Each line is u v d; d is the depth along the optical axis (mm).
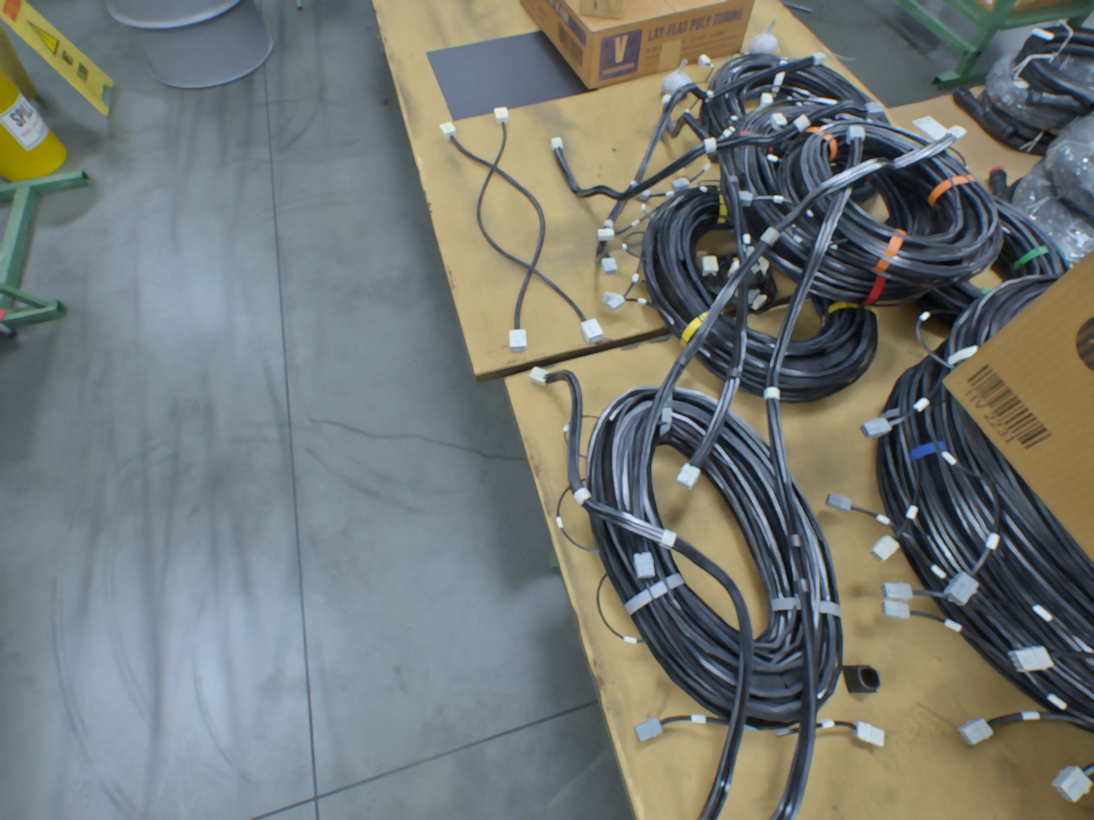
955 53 2794
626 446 677
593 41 1087
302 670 1421
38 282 2092
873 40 2862
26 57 2867
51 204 2307
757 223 808
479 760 1320
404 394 1829
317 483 1676
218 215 2264
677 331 801
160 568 1554
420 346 1925
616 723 592
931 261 670
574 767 1311
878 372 810
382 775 1307
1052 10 2457
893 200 834
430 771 1310
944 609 628
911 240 677
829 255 754
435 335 1948
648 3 1125
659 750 580
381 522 1613
